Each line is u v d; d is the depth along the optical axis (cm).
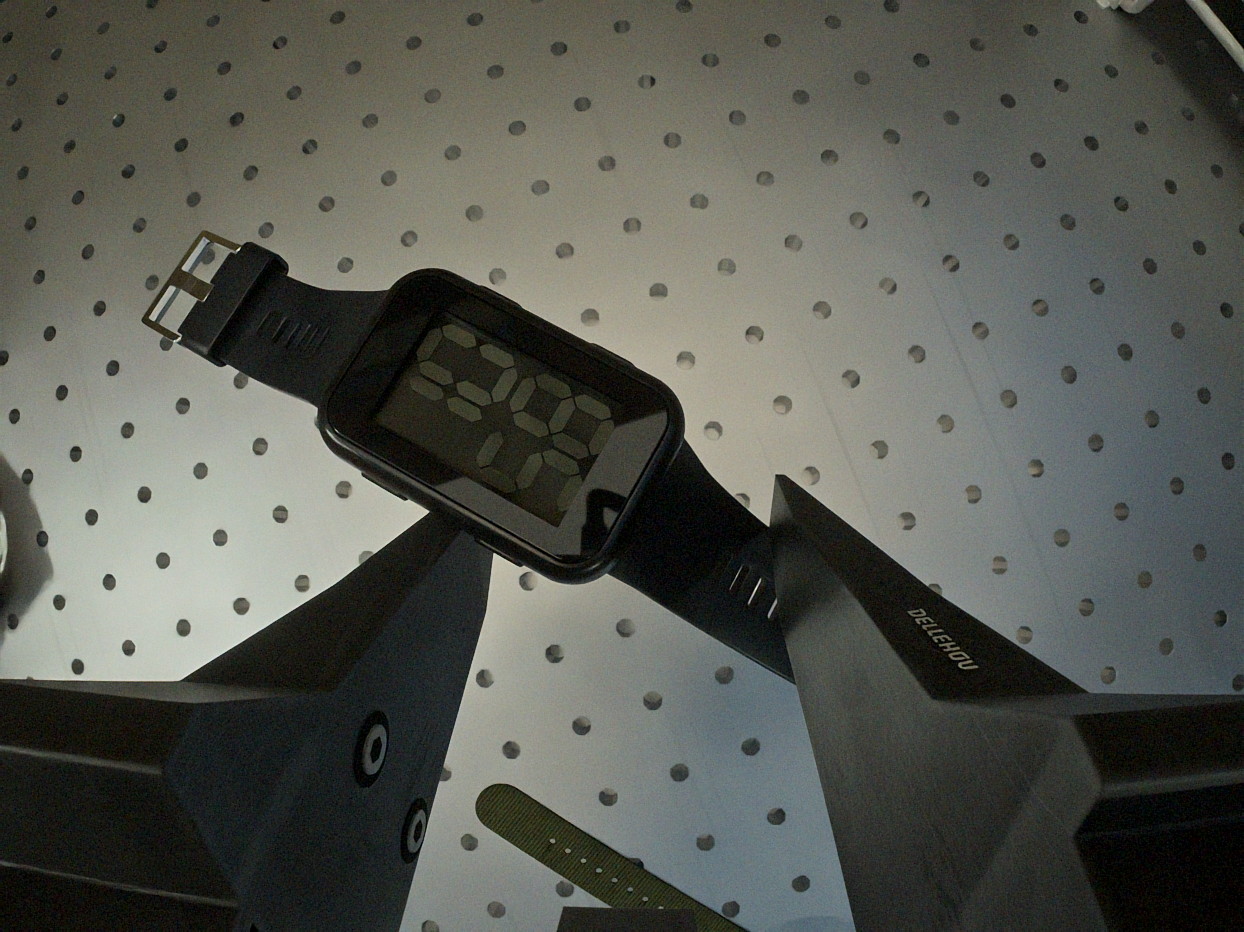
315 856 7.1
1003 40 27.4
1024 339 26.4
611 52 28.2
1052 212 26.7
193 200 29.1
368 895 8.3
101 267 28.6
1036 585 25.6
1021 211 26.8
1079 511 25.7
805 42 27.8
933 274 26.7
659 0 28.3
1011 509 25.9
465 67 28.4
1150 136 26.7
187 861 5.4
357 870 8.0
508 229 27.7
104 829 5.3
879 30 27.7
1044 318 26.4
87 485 27.8
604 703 26.1
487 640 26.5
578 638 26.3
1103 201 26.6
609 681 26.1
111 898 5.6
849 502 26.2
